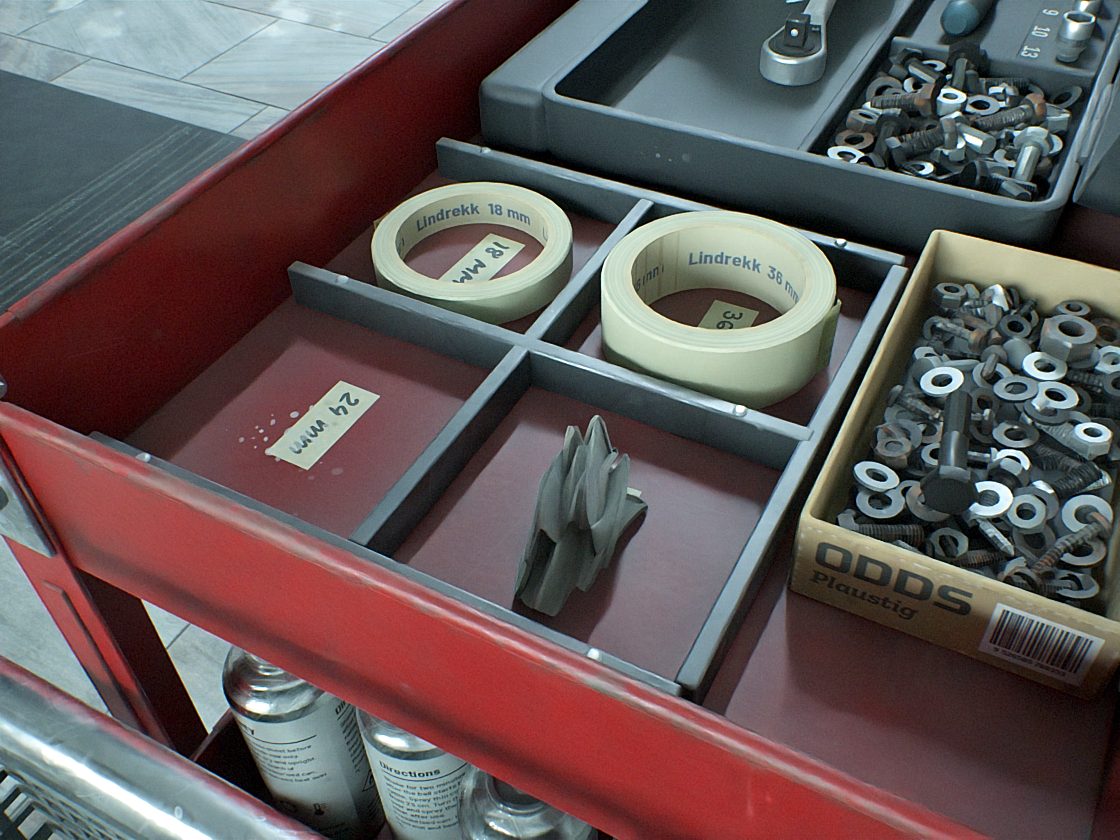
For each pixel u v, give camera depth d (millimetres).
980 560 375
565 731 298
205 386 477
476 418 430
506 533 411
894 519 383
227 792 285
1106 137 512
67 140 2089
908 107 595
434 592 290
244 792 288
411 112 566
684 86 653
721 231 494
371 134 540
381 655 325
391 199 574
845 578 368
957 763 338
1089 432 410
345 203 539
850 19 713
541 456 440
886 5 726
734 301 510
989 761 338
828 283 459
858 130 592
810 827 266
